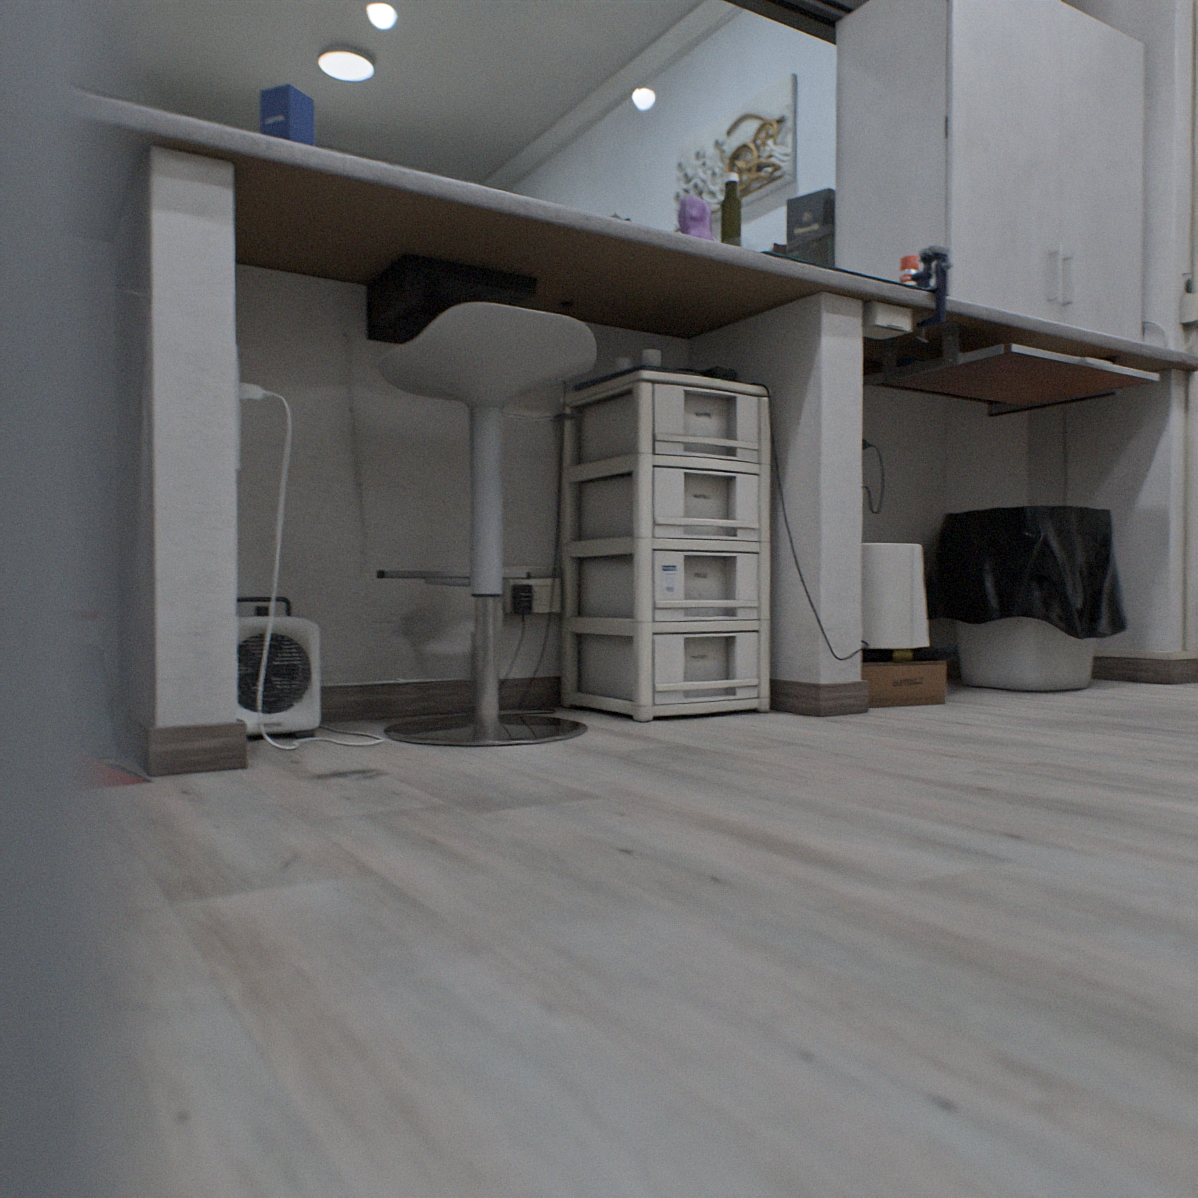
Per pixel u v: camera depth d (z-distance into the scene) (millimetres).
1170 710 2366
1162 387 3048
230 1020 648
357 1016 654
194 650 1552
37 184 51
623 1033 628
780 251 2208
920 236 2682
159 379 1519
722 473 2233
